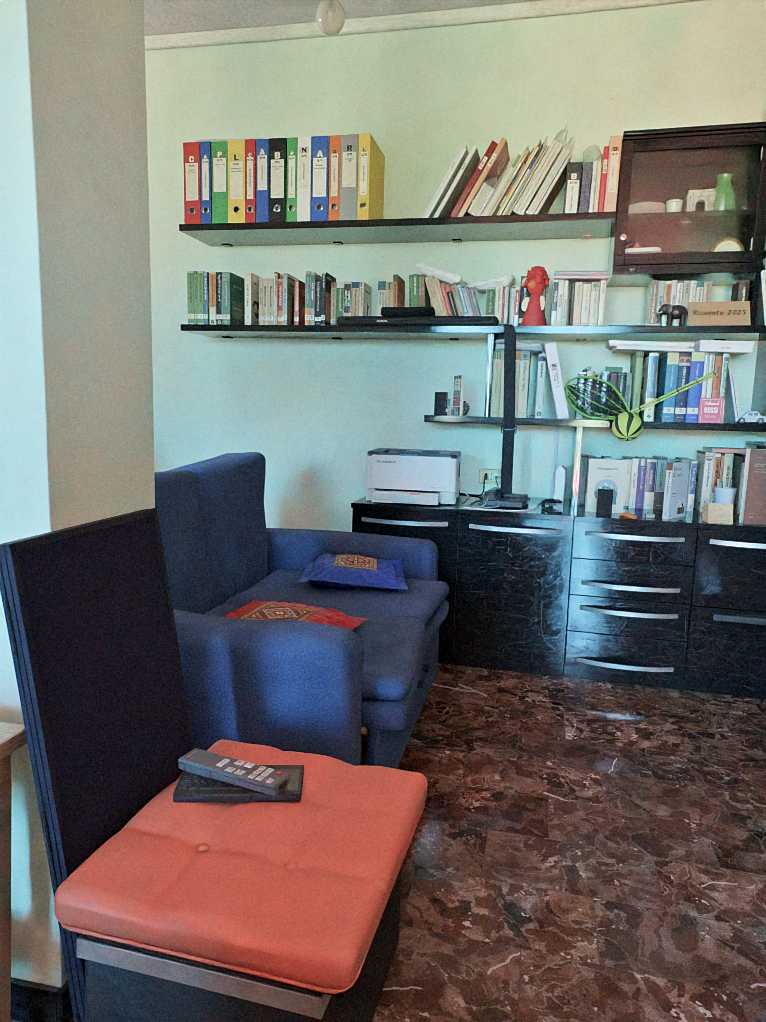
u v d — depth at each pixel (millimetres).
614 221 2932
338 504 3643
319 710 1631
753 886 1703
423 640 2153
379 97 3344
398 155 3358
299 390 3611
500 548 2918
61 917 1015
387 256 3428
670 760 2297
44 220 1108
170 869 1067
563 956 1463
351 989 1085
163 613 1405
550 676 2983
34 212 1091
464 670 3020
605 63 3121
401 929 1521
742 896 1666
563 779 2154
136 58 1322
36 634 1068
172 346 3731
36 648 1066
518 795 2057
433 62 3273
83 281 1205
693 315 2903
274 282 3306
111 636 1240
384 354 3492
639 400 3017
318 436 3620
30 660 1050
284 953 927
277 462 3687
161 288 3703
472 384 3417
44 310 1118
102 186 1242
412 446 3520
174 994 995
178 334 3715
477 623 2979
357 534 2946
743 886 1701
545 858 1775
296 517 3703
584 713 2629
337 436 3598
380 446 3556
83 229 1198
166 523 2149
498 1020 1309
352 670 1637
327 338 3519
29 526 1165
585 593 2866
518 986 1385
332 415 3590
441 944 1483
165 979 996
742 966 1459
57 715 1095
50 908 1254
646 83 3096
